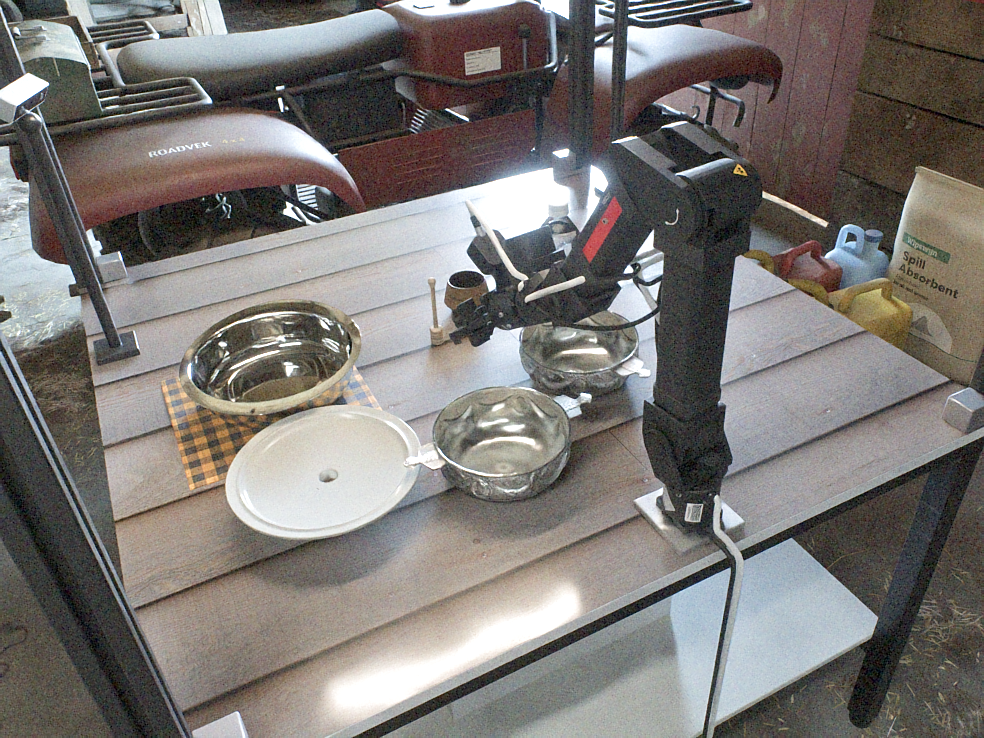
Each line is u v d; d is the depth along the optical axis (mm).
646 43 2200
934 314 2210
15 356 2528
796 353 1167
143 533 926
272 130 1808
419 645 789
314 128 2152
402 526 919
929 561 1188
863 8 2624
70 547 502
